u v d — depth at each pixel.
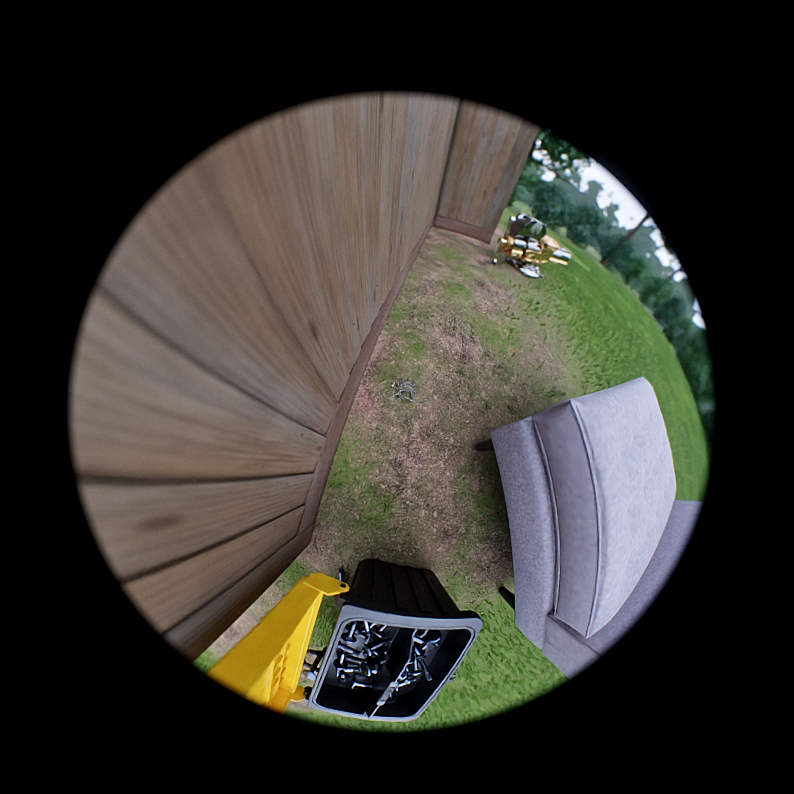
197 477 0.107
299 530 0.387
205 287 0.073
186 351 0.080
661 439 0.200
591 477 0.189
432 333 0.804
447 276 0.999
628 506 0.153
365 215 0.227
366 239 0.290
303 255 0.157
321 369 0.339
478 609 0.423
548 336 0.916
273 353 0.185
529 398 0.737
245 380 0.155
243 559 0.166
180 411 0.084
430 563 0.499
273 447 0.236
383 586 0.339
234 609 0.117
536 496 0.315
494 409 0.702
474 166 0.638
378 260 0.402
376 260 0.391
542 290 1.159
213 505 0.122
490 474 0.613
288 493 0.307
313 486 0.445
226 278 0.086
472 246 1.289
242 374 0.148
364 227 0.249
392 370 0.724
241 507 0.170
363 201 0.194
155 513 0.056
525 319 0.939
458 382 0.729
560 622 0.144
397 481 0.592
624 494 0.146
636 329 1.663
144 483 0.051
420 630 0.252
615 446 0.176
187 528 0.086
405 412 0.671
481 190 0.850
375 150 0.118
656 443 0.190
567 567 0.192
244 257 0.089
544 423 0.291
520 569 0.329
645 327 1.961
